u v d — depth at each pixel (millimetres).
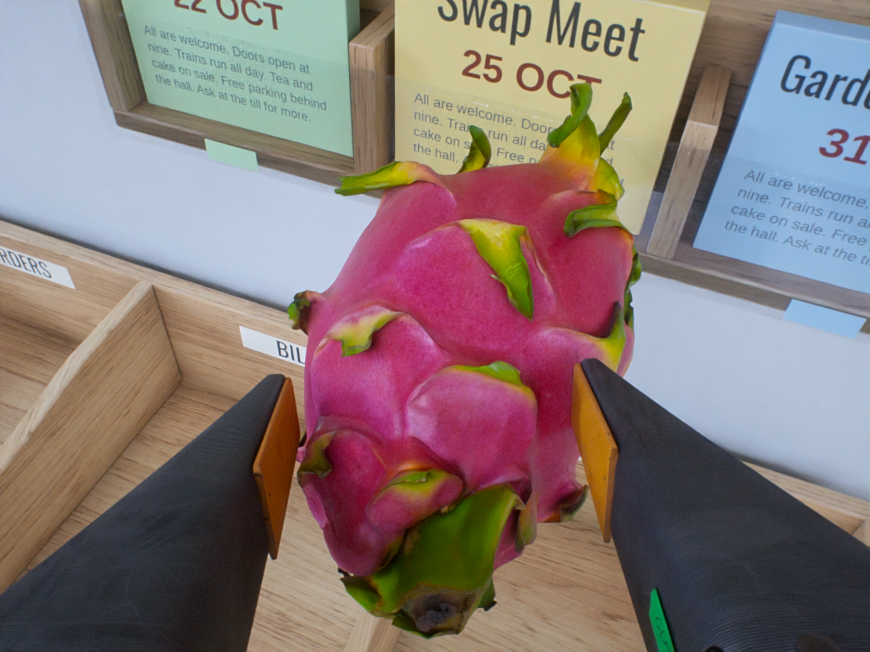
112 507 105
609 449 116
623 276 173
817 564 88
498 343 141
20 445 468
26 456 475
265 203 500
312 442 141
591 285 157
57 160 550
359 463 135
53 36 469
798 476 487
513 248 146
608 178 195
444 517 135
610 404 126
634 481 108
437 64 329
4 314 664
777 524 95
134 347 548
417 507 130
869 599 82
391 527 130
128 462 568
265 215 507
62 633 82
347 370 145
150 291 546
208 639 90
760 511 97
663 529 97
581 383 137
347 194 177
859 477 468
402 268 150
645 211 340
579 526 548
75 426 512
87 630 83
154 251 582
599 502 125
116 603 86
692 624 85
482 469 136
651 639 100
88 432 527
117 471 563
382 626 419
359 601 132
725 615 82
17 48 488
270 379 140
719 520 96
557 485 151
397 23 322
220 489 108
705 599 85
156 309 559
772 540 92
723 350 440
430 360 138
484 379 135
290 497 554
